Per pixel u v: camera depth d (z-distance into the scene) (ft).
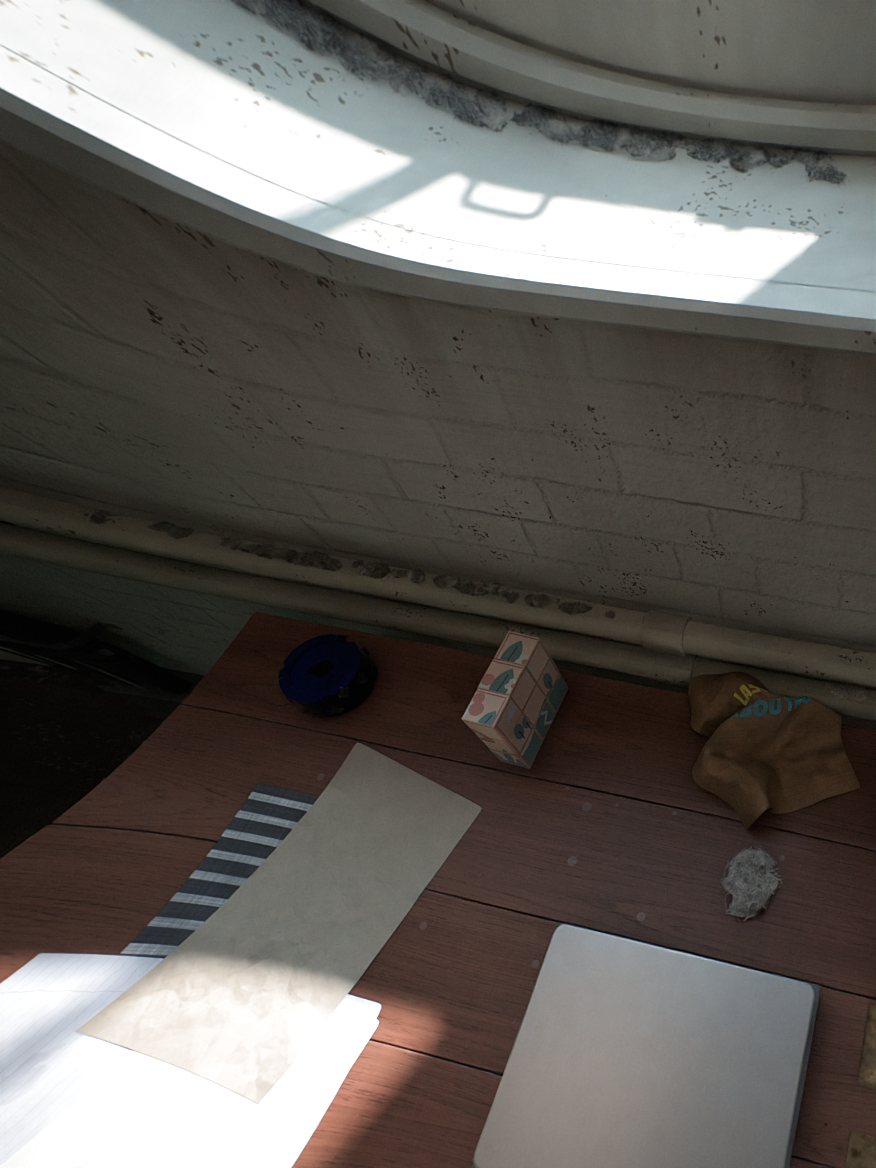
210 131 1.909
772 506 2.429
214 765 3.103
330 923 2.747
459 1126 2.415
